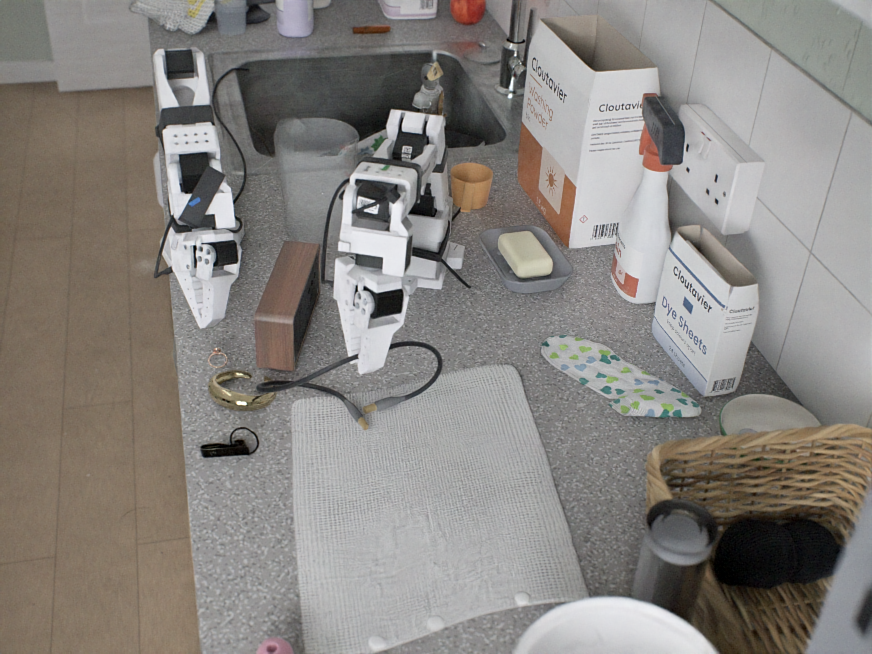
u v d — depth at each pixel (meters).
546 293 1.246
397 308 0.946
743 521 0.888
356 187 0.926
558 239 1.346
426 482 0.981
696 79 1.248
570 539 0.932
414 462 0.998
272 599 0.866
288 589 0.875
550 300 1.235
